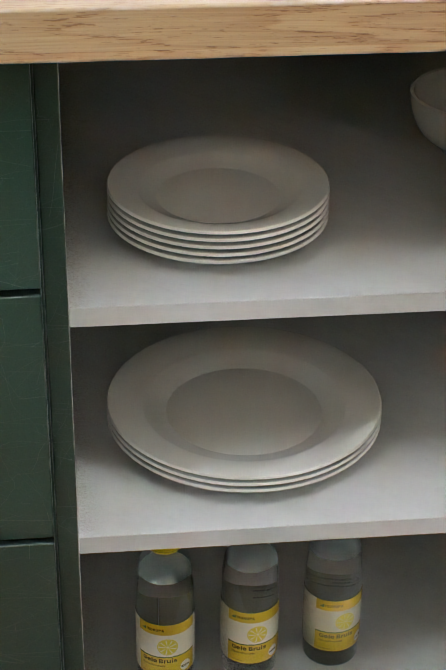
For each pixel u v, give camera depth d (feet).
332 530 4.719
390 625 5.620
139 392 5.103
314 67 5.679
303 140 5.156
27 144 3.880
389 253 4.520
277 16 3.673
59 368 4.288
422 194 4.837
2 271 4.050
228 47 3.699
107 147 5.094
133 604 5.697
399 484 4.871
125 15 3.634
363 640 5.553
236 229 4.296
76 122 5.254
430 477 4.903
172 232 4.324
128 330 5.613
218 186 4.621
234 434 4.969
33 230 4.000
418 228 4.650
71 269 4.420
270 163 4.704
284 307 4.311
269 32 3.691
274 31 3.691
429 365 5.443
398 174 4.952
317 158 5.043
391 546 5.990
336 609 5.293
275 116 5.314
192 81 5.558
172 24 3.657
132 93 5.463
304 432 4.983
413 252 4.526
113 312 4.263
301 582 5.810
